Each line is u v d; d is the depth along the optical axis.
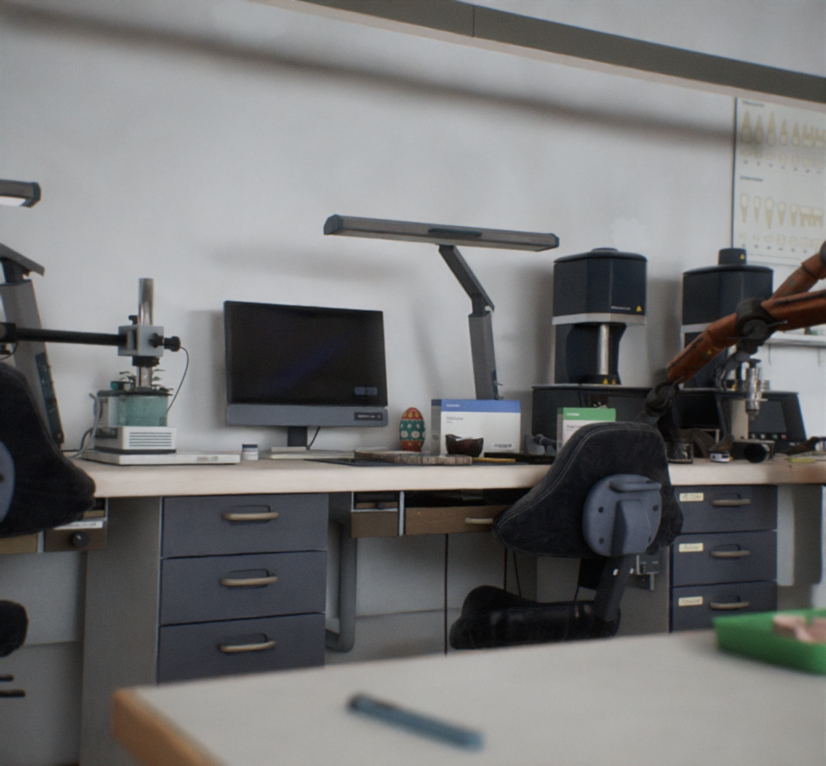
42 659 3.259
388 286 3.791
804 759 0.784
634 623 3.237
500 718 0.862
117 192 3.362
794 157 4.668
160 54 3.427
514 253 4.033
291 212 3.625
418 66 3.849
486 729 0.832
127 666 2.622
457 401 3.346
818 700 0.946
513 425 3.387
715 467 3.155
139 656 2.544
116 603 2.719
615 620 3.062
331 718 0.853
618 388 3.673
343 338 3.494
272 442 3.590
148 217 3.406
